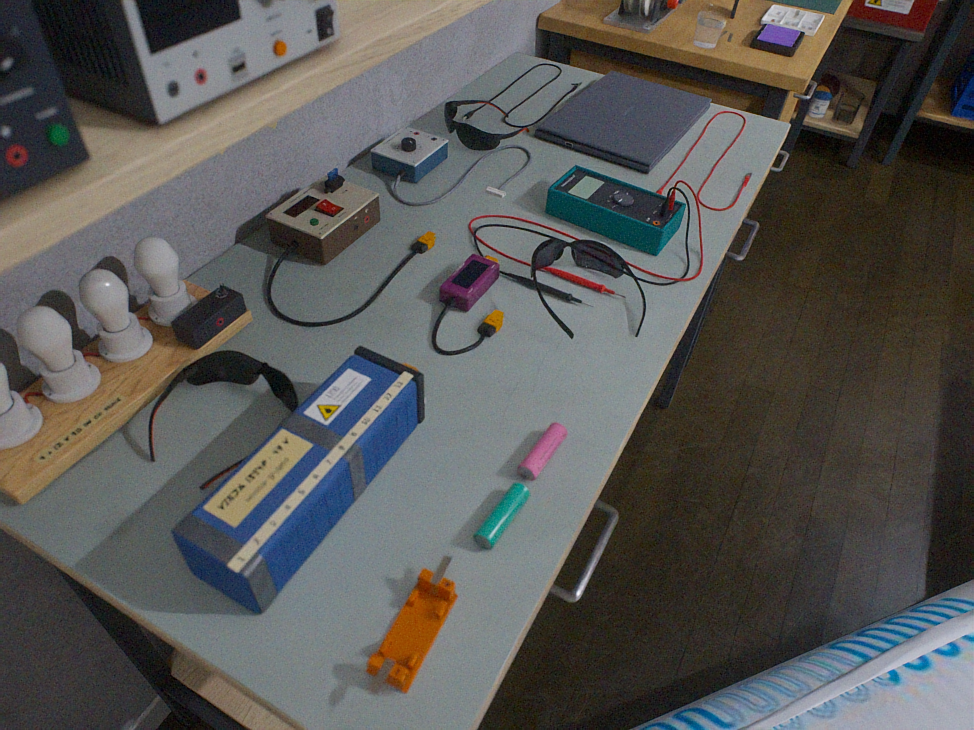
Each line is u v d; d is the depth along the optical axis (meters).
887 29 2.497
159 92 0.435
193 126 0.458
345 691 0.543
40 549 0.618
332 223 0.909
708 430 1.808
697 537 1.578
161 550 0.620
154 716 1.219
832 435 1.818
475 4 0.703
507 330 0.853
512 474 0.699
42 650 0.924
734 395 1.903
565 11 1.540
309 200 0.946
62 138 0.386
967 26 2.927
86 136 0.442
